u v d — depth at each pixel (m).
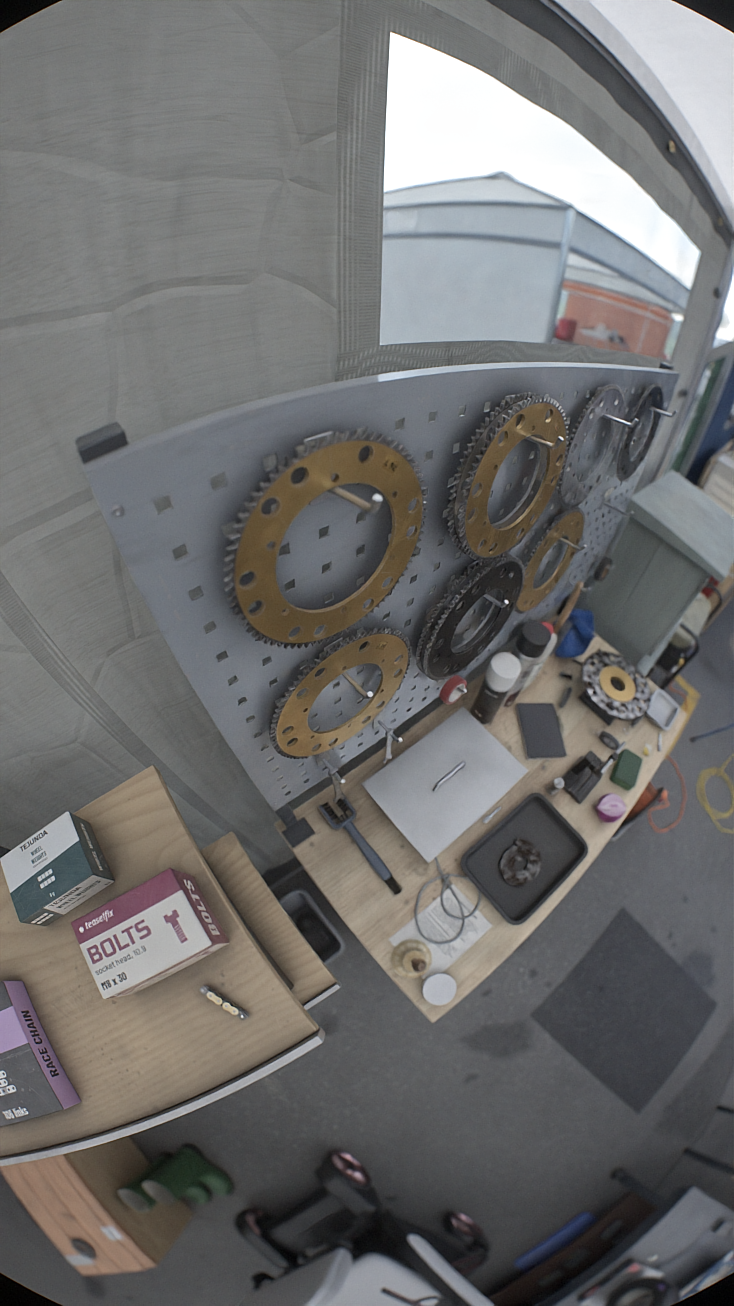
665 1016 1.023
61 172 0.083
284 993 0.251
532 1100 0.889
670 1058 0.882
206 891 0.301
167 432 0.196
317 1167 0.725
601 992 1.157
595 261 1.639
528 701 1.028
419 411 0.290
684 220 0.353
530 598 0.704
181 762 0.584
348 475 0.269
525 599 0.689
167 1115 0.161
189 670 0.321
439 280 2.256
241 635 0.336
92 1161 0.446
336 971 1.285
